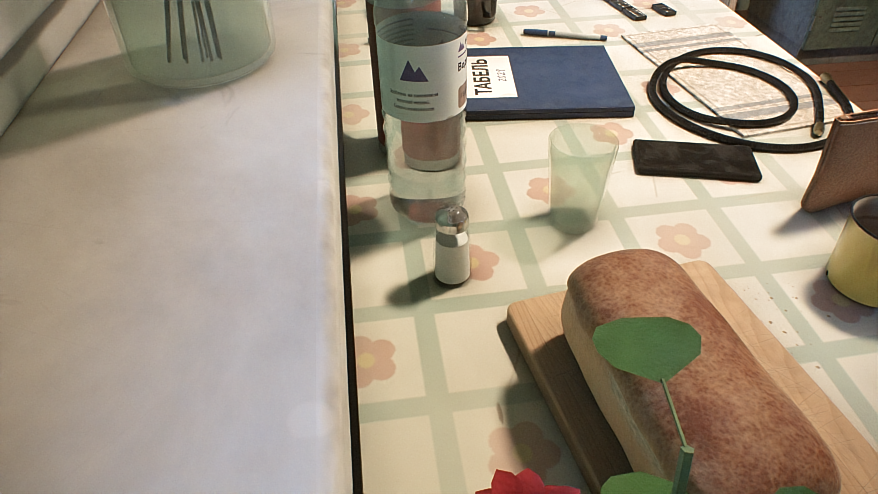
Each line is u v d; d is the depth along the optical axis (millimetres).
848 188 727
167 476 146
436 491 496
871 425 529
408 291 663
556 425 539
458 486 499
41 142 260
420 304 649
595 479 479
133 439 153
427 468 511
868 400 548
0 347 176
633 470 460
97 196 230
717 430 396
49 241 211
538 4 1265
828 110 922
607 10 1237
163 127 266
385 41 606
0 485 144
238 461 148
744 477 376
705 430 398
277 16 357
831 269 653
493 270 684
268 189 231
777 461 381
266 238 210
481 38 1144
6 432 155
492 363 590
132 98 287
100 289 193
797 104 917
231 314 184
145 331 180
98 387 165
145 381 166
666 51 1082
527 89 958
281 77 299
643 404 429
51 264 202
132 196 229
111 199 228
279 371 168
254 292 191
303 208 222
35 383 166
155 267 200
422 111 637
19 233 215
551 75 991
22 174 242
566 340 582
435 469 510
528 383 572
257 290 192
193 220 218
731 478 376
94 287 194
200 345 176
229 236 211
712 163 812
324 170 241
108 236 212
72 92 293
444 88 627
